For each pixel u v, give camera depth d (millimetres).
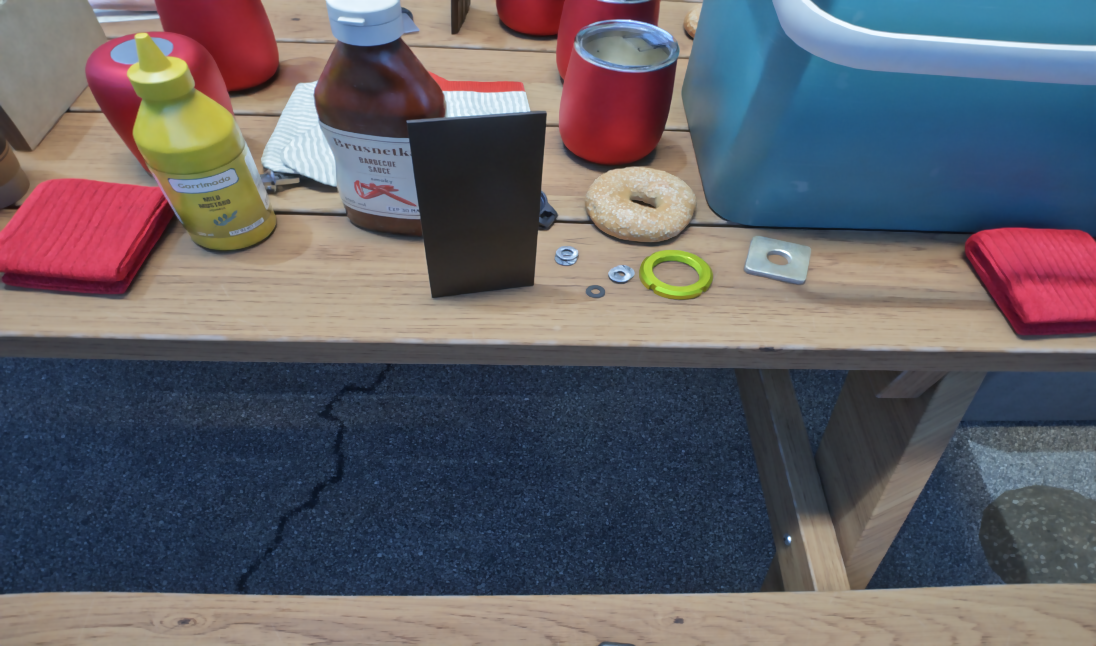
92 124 610
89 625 621
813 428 1289
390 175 485
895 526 705
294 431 1216
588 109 559
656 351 497
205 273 506
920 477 662
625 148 586
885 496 676
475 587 1064
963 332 516
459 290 503
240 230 504
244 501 1128
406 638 634
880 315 521
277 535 1096
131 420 1208
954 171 520
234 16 585
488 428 1244
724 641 650
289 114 611
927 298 536
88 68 485
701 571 1102
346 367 1310
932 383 594
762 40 456
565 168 611
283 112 613
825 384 1356
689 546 1128
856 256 561
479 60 715
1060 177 526
